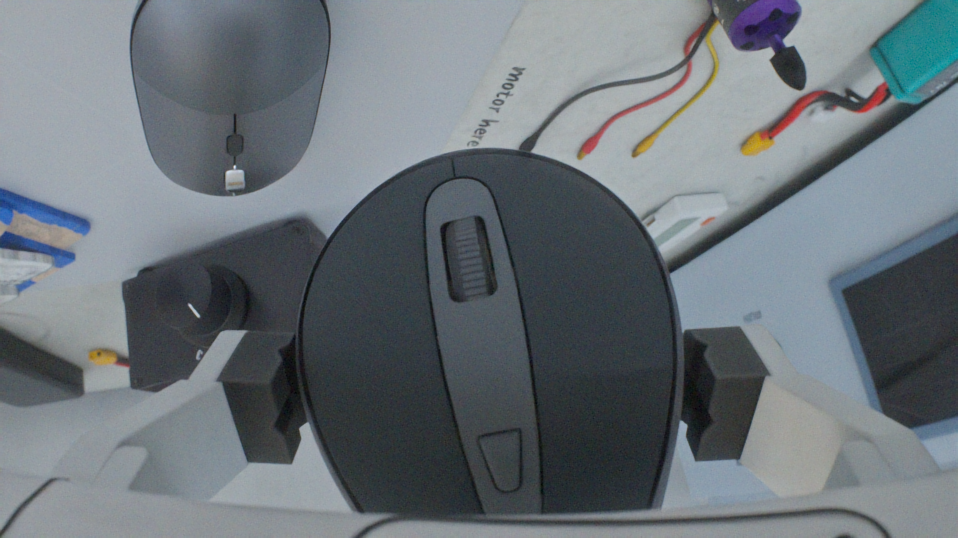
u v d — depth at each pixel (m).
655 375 0.084
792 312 0.422
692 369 0.094
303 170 0.231
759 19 0.165
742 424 0.086
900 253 0.323
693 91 0.252
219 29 0.124
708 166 0.347
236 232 0.265
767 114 0.294
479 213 0.096
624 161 0.308
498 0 0.168
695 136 0.300
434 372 0.085
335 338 0.092
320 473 0.537
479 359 0.085
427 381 0.085
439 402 0.084
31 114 0.148
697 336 0.093
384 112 0.209
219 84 0.135
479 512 0.080
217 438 0.086
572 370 0.083
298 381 0.094
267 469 0.521
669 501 0.645
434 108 0.215
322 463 0.541
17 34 0.120
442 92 0.207
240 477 0.510
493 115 0.233
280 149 0.179
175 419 0.078
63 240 0.215
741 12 0.167
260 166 0.180
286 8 0.131
